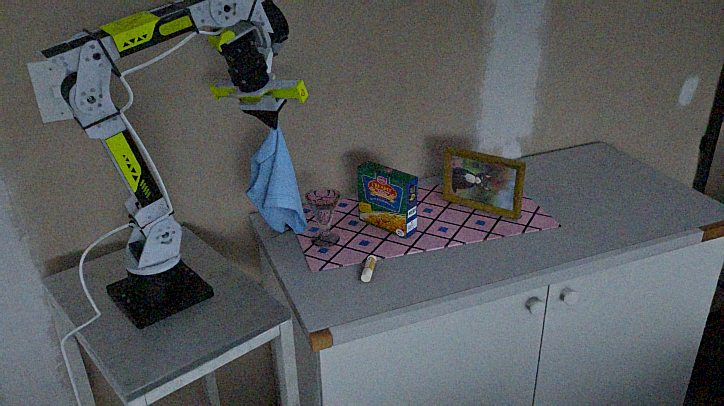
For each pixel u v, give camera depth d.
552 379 1.394
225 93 1.156
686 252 1.377
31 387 1.444
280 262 1.266
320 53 1.359
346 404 1.188
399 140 1.527
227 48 1.038
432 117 1.534
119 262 1.263
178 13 0.962
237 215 1.451
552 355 1.358
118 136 0.979
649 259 1.340
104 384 1.512
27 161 1.232
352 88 1.422
